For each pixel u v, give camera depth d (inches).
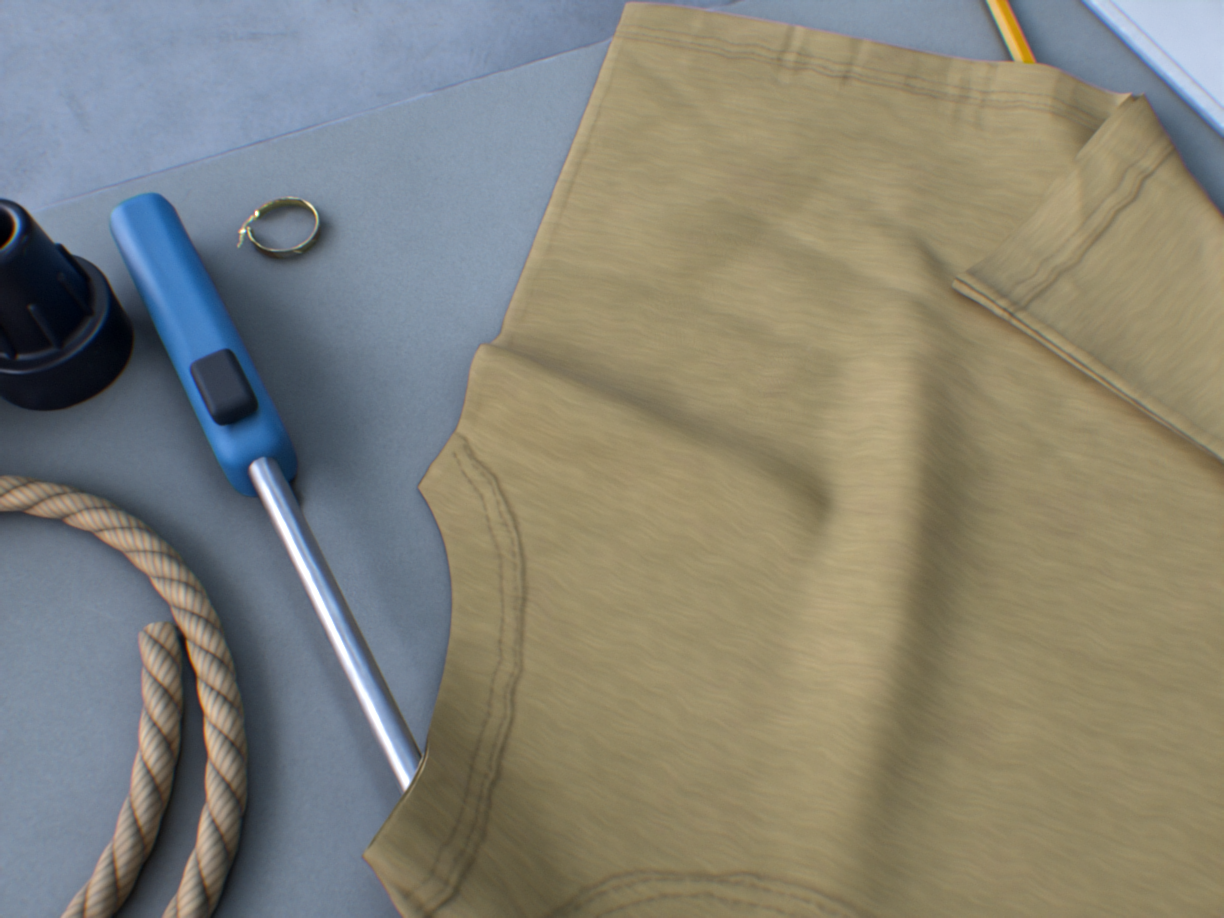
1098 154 18.06
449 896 12.58
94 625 15.32
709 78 19.44
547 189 18.53
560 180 18.51
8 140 56.39
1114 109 18.95
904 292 17.20
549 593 15.34
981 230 17.94
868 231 17.94
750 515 15.58
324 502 16.09
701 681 14.78
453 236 18.13
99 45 59.19
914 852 13.78
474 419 16.36
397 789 14.31
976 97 19.11
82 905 13.34
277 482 15.15
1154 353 16.77
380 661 15.05
